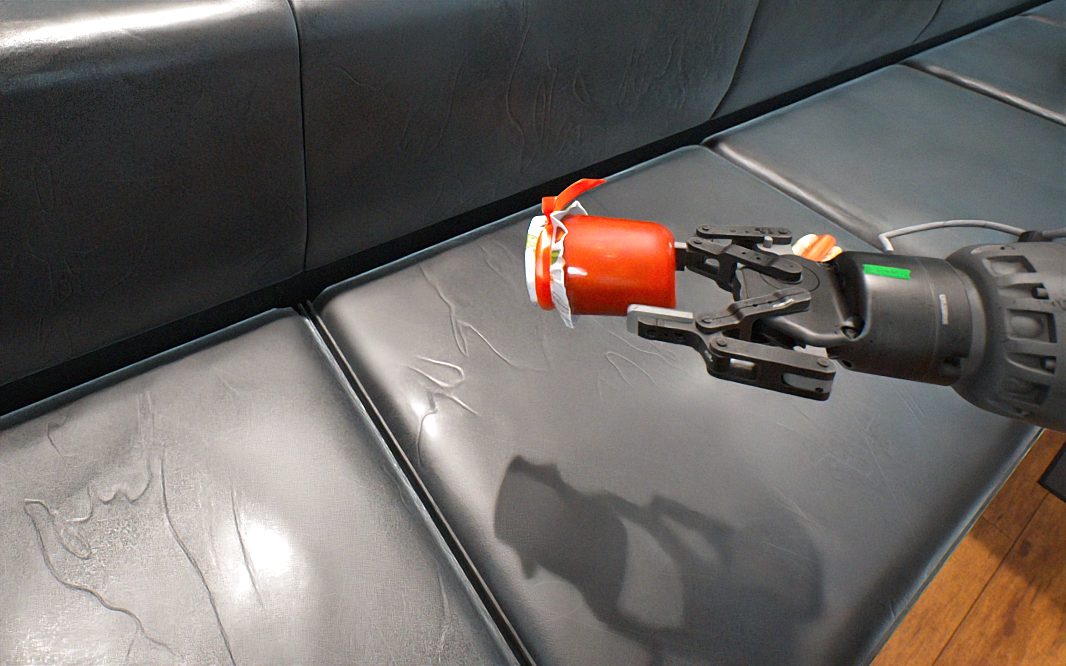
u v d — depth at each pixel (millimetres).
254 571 471
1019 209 950
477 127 714
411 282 737
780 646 461
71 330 553
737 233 422
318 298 724
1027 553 958
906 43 1379
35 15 455
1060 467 1077
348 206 659
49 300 521
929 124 1162
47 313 526
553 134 805
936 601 893
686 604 477
